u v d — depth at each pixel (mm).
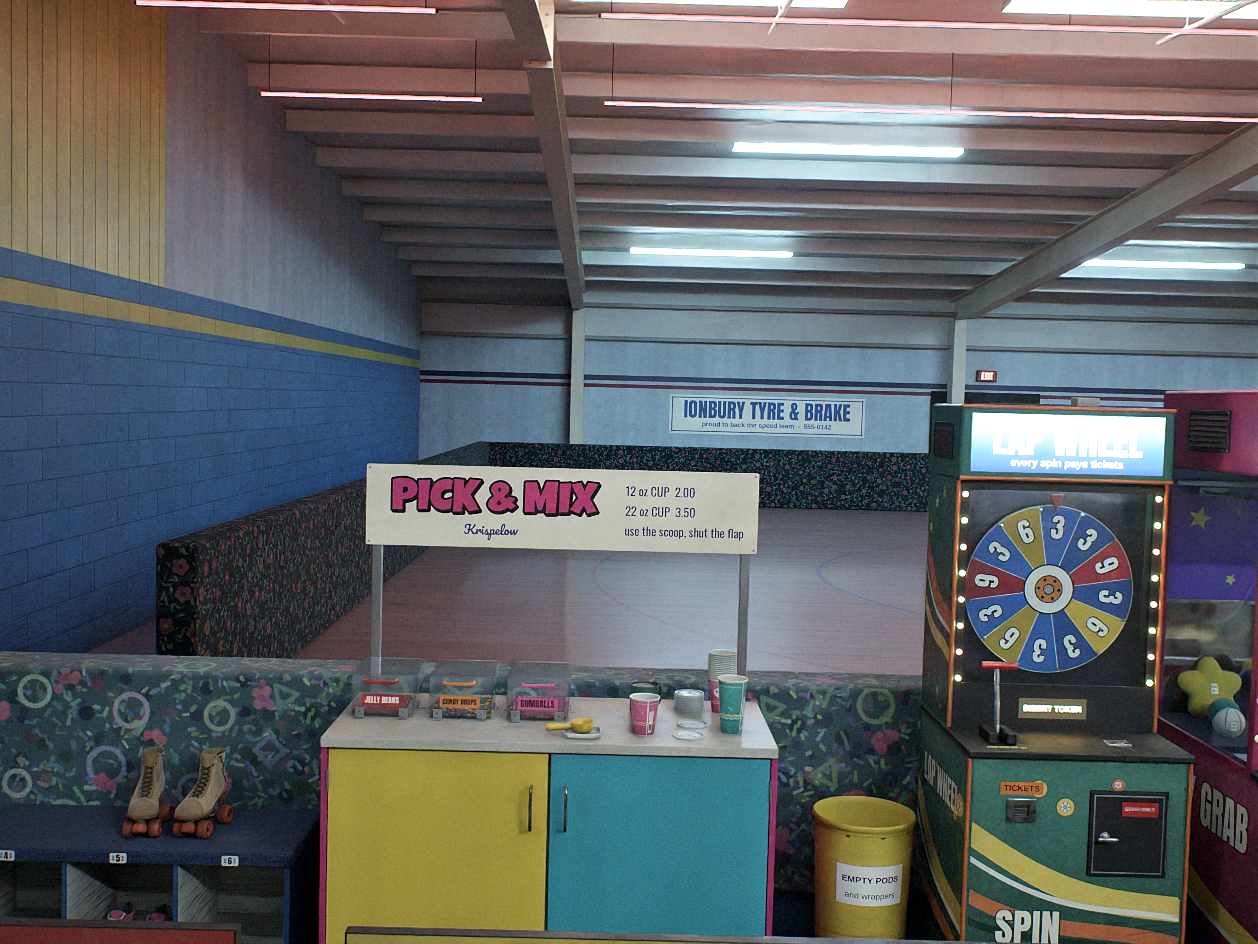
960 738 3683
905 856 3857
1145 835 3575
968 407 3720
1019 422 3725
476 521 4122
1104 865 3579
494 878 3669
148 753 4026
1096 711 3803
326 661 4408
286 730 4247
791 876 4277
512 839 3663
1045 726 3805
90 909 4037
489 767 3651
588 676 4279
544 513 4121
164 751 4250
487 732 3726
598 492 4117
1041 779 3570
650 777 3654
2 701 4240
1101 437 3728
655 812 3659
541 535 4125
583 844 3664
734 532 4125
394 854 3665
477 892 3671
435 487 4116
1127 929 3593
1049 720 3804
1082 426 3726
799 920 4310
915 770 4258
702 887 3672
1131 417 3725
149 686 4238
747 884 3671
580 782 3654
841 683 4275
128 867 4256
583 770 3652
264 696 4241
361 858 3665
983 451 3730
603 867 3668
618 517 4122
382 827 3660
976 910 3590
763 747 3642
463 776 3653
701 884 3671
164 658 4388
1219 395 3729
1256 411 3512
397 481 4114
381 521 4121
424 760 3650
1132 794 3569
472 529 4123
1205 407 3815
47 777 4254
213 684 4238
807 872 4276
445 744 3632
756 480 4116
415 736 3662
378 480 4114
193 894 4000
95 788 4256
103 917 4144
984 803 3573
